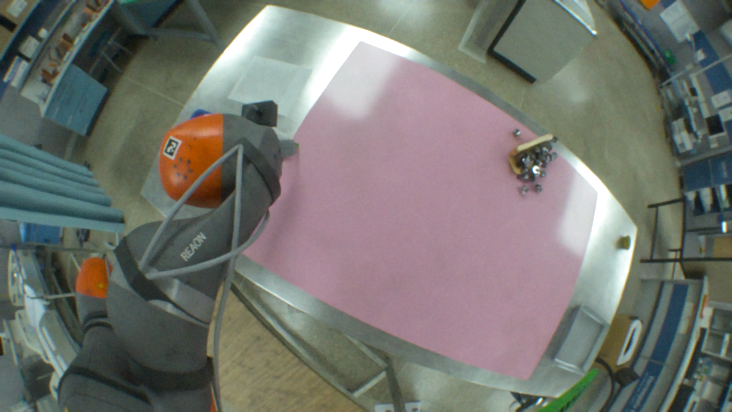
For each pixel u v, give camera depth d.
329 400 0.673
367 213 0.642
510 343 0.600
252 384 0.675
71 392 0.058
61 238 1.451
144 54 1.709
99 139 1.601
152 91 1.643
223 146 0.278
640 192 1.565
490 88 1.637
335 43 0.704
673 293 0.783
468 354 0.599
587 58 1.744
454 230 0.638
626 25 1.703
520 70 1.605
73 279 1.425
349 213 0.642
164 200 0.647
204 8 1.759
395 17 1.707
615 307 0.603
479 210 0.644
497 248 0.633
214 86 0.689
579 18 0.785
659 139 1.678
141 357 0.155
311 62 0.695
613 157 1.599
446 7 1.737
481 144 0.665
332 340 1.441
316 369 0.715
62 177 0.816
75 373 0.082
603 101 1.674
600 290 0.615
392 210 0.643
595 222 0.644
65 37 0.648
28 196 0.360
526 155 0.630
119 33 1.494
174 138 0.255
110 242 1.464
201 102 0.683
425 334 0.607
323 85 0.686
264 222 0.309
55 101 0.832
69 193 0.784
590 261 0.629
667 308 0.799
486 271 0.626
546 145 0.619
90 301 0.255
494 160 0.660
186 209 0.644
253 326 0.701
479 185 0.652
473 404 1.372
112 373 0.143
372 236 0.636
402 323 0.611
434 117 0.673
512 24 1.232
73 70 0.899
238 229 0.254
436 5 1.737
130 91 1.654
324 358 1.426
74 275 1.432
